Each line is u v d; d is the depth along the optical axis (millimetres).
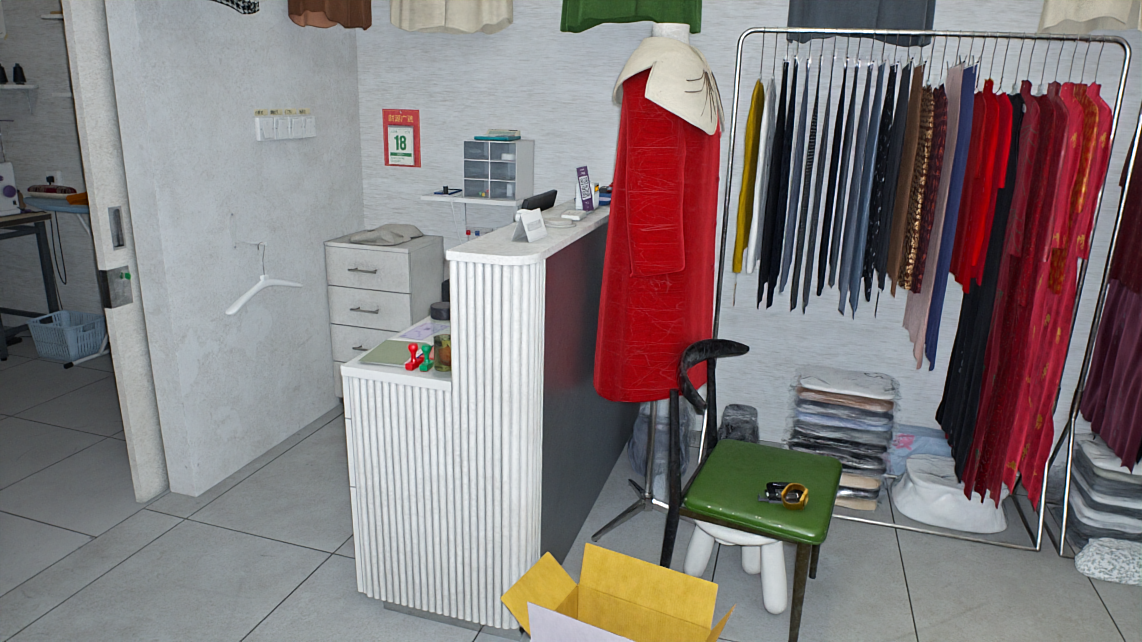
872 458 2697
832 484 2100
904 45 2706
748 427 2822
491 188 3147
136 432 2583
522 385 1828
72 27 2175
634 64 2022
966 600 2269
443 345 1846
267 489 2794
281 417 3160
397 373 1895
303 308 3226
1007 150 2193
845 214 2977
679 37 2099
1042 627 2148
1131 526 2469
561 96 3174
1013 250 2262
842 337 3112
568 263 2016
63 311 4203
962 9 2664
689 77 1996
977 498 2624
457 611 2056
